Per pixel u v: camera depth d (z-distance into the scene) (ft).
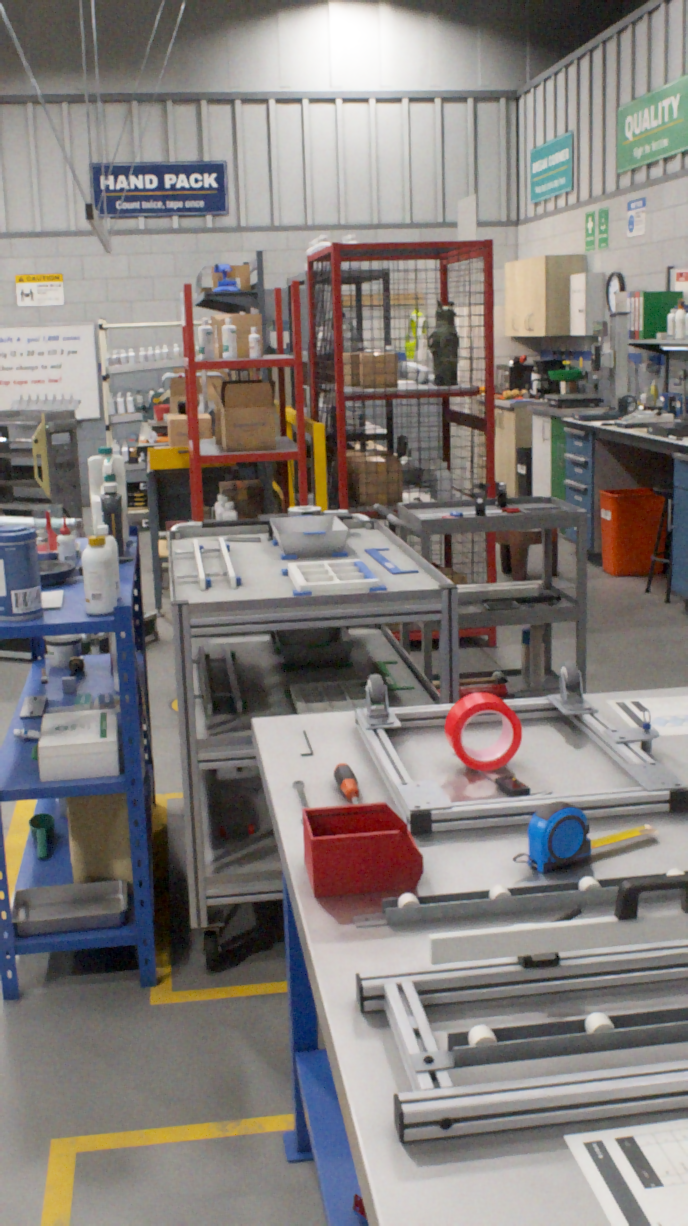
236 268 25.555
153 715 17.323
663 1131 3.590
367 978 4.324
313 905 5.102
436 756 6.829
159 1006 9.783
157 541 23.104
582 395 30.832
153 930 10.070
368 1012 4.285
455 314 20.161
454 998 4.319
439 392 19.537
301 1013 7.749
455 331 20.068
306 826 5.291
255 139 37.473
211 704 10.622
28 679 12.719
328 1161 6.734
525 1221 3.247
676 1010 3.929
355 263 22.403
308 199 37.944
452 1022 4.205
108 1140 8.144
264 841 10.871
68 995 9.986
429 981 4.294
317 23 36.967
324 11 36.927
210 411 26.673
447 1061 3.791
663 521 23.674
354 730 7.317
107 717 10.396
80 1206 7.522
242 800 11.843
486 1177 3.424
